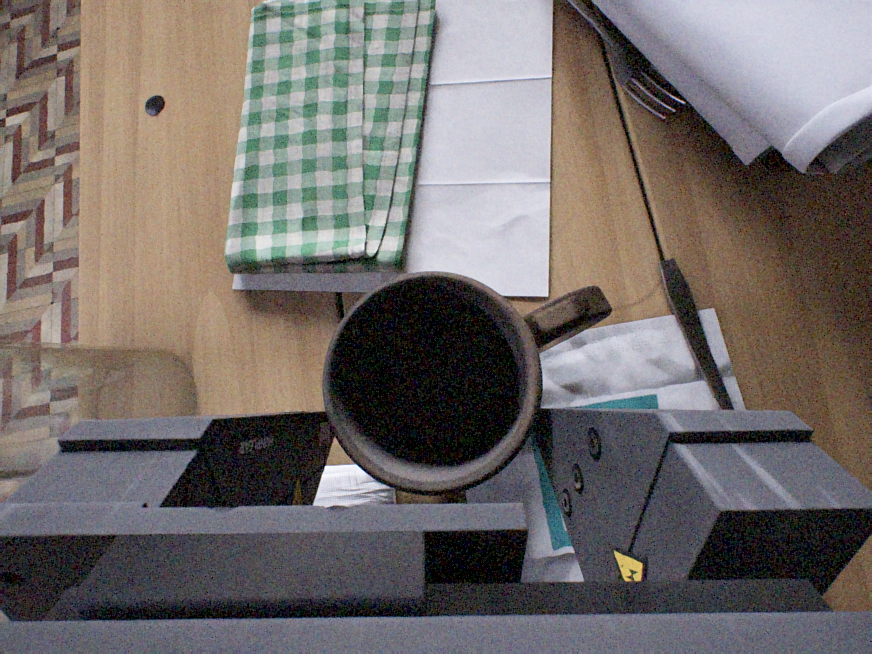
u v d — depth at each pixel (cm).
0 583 5.7
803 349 21.5
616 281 23.6
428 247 25.6
